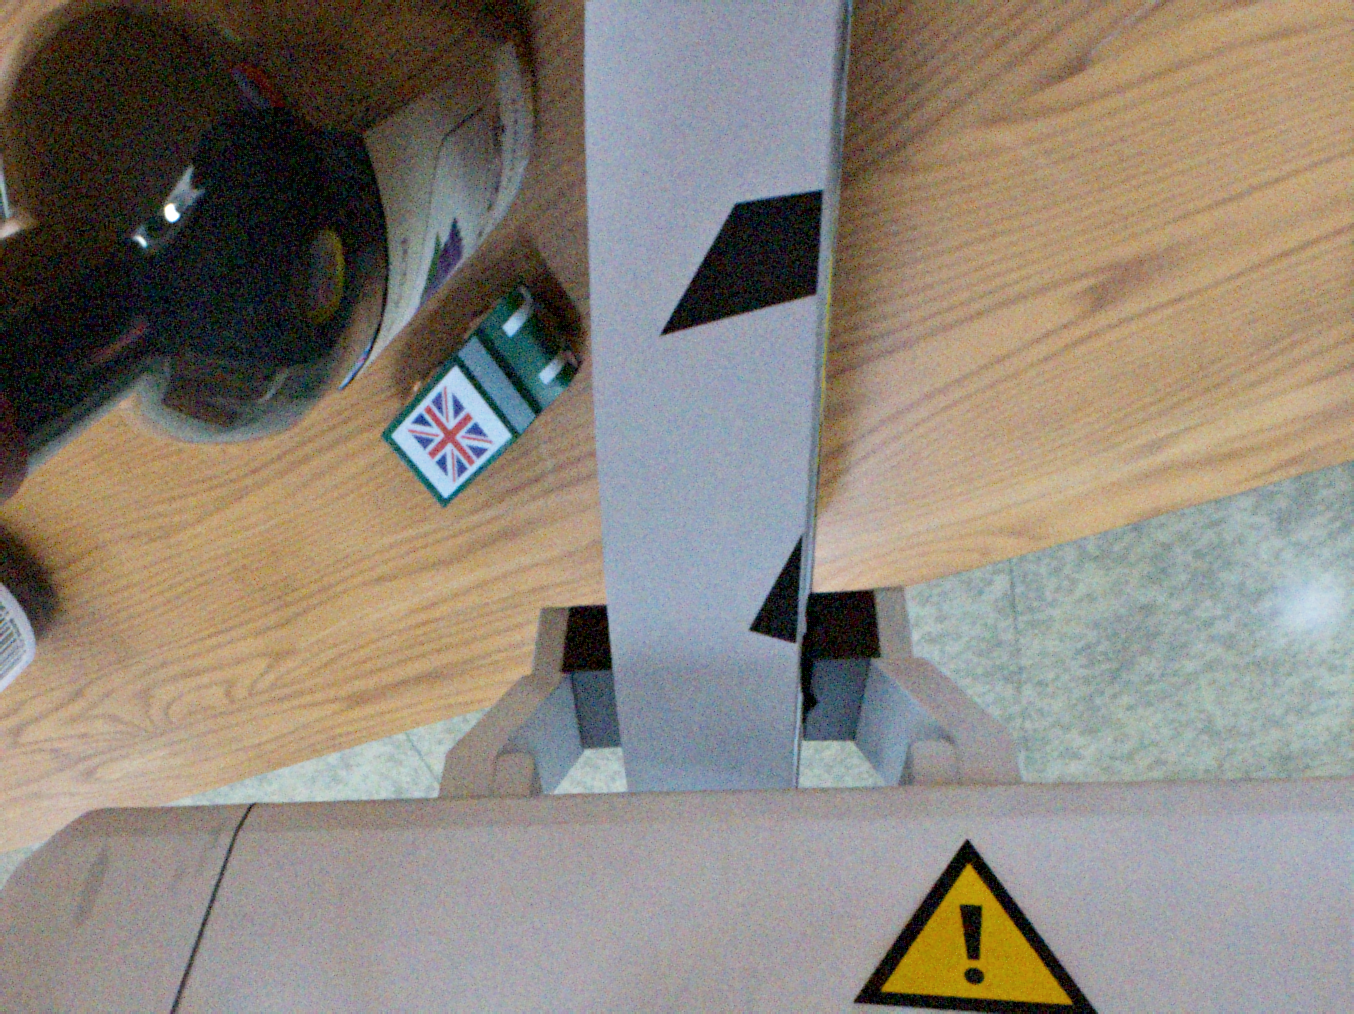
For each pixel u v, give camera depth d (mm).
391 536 405
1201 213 265
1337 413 295
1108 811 102
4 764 591
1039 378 306
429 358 343
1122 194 266
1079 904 98
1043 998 94
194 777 561
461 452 330
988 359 305
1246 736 1161
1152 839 100
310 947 112
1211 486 319
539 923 108
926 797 108
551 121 281
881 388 318
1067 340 296
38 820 631
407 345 341
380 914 112
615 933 106
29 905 120
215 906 117
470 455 330
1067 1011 93
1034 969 95
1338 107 242
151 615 468
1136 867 98
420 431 327
